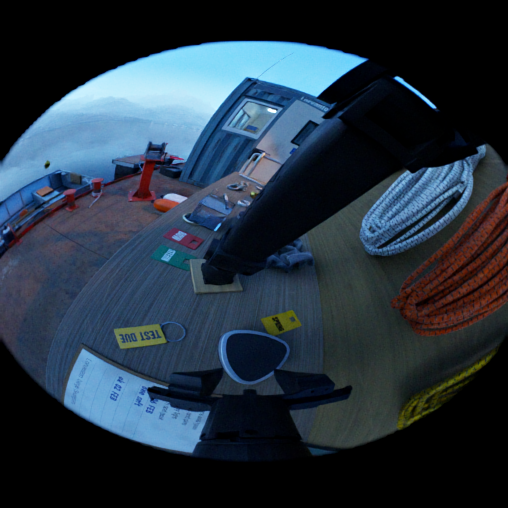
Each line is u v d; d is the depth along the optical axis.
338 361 0.225
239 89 0.985
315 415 0.124
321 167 0.076
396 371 0.112
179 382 0.087
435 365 0.063
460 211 0.116
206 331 0.236
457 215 0.125
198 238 0.393
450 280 0.099
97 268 0.844
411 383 0.068
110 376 0.096
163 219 0.393
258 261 0.201
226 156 1.964
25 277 0.390
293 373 0.115
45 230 0.700
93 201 1.216
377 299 0.253
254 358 0.197
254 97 1.104
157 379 0.133
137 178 1.898
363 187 0.081
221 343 0.202
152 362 0.154
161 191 1.874
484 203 0.052
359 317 0.265
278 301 0.349
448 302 0.093
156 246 0.323
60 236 0.786
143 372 0.133
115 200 1.385
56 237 0.755
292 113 1.111
